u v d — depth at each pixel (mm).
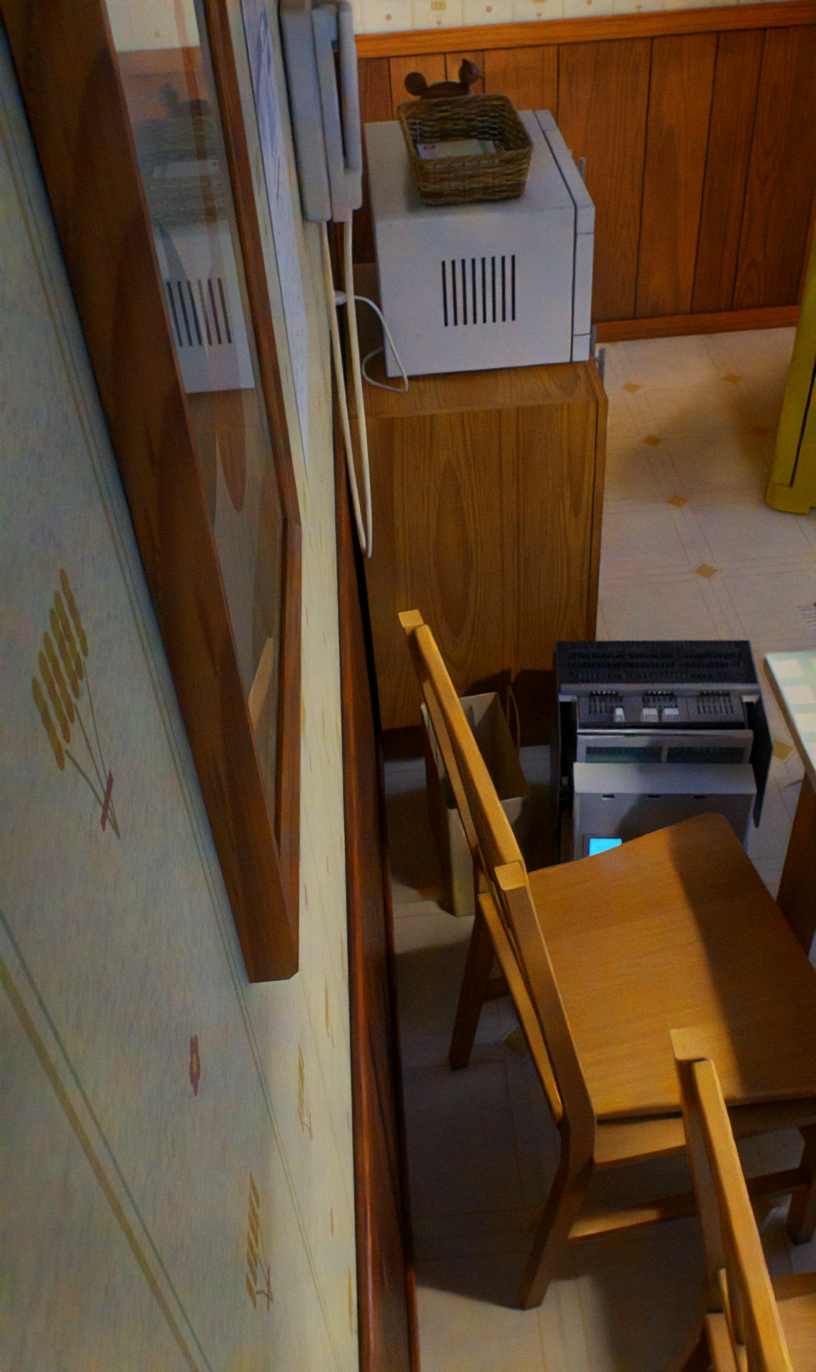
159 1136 296
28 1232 199
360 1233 870
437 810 2213
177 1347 297
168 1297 292
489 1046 2021
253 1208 429
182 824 358
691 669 1984
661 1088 1466
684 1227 1785
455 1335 1694
